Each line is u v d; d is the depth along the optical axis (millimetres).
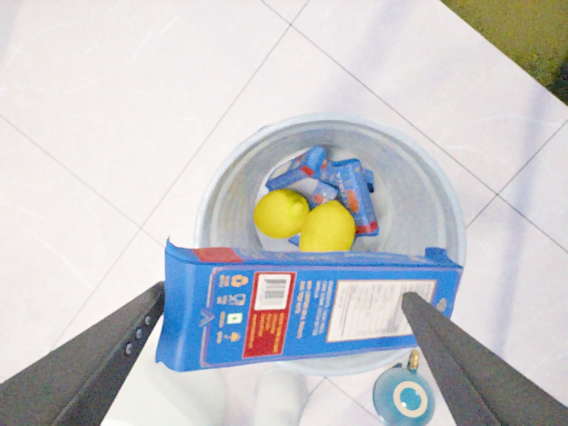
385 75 558
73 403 73
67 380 78
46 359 84
